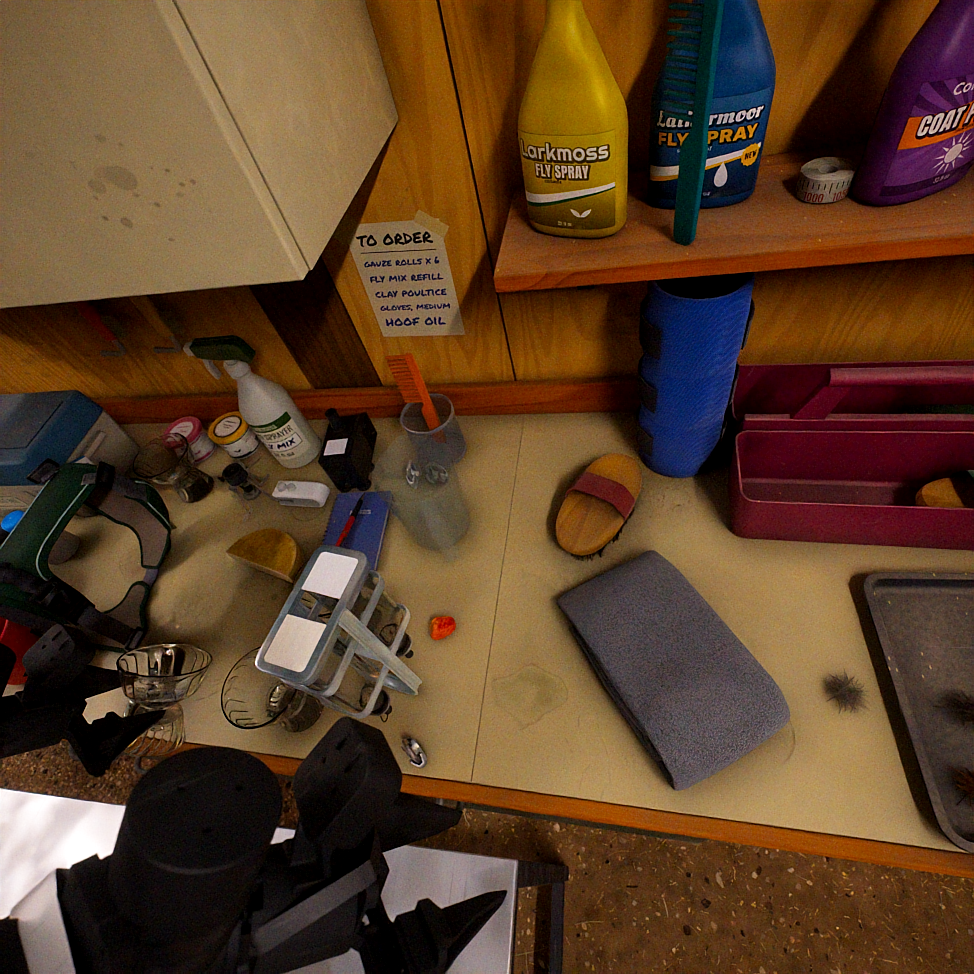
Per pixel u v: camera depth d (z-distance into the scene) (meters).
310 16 0.435
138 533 0.905
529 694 0.675
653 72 0.545
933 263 0.663
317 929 0.266
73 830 0.712
